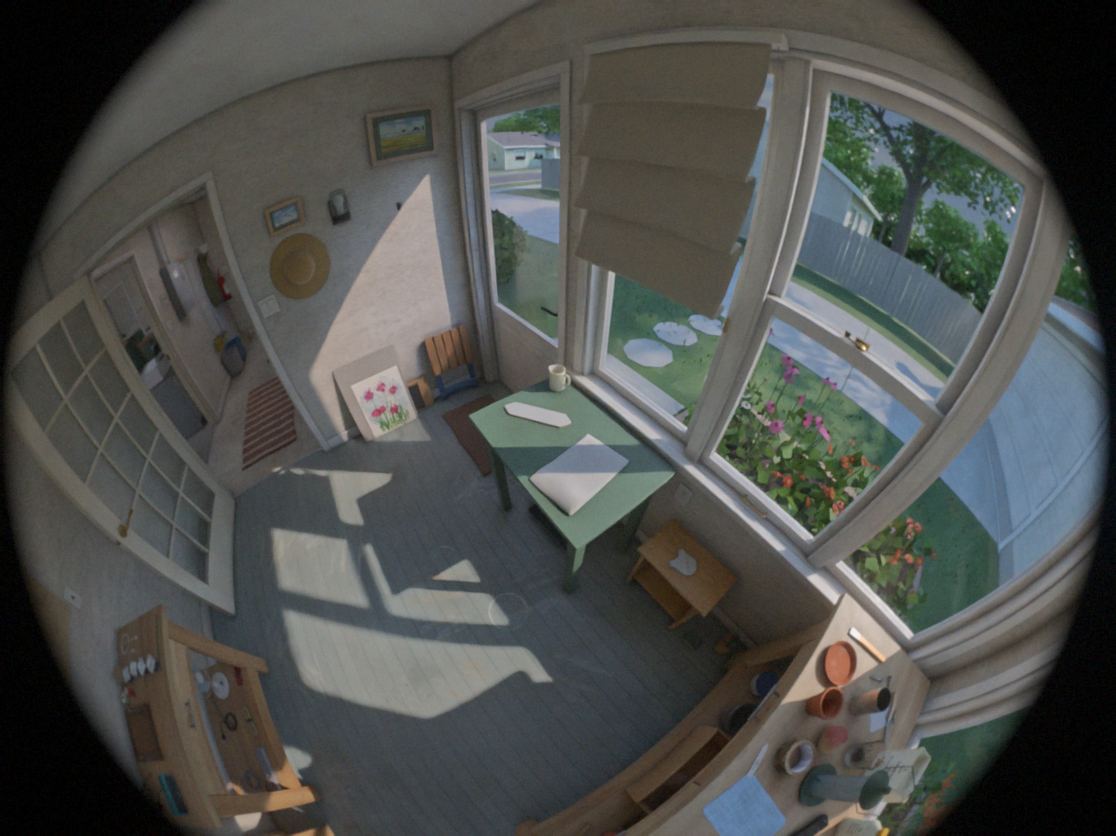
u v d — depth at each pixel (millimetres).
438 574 1614
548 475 1174
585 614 1487
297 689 1024
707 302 778
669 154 627
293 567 1525
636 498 1125
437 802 758
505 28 727
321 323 1679
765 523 996
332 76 797
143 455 869
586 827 605
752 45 306
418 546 1722
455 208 1781
